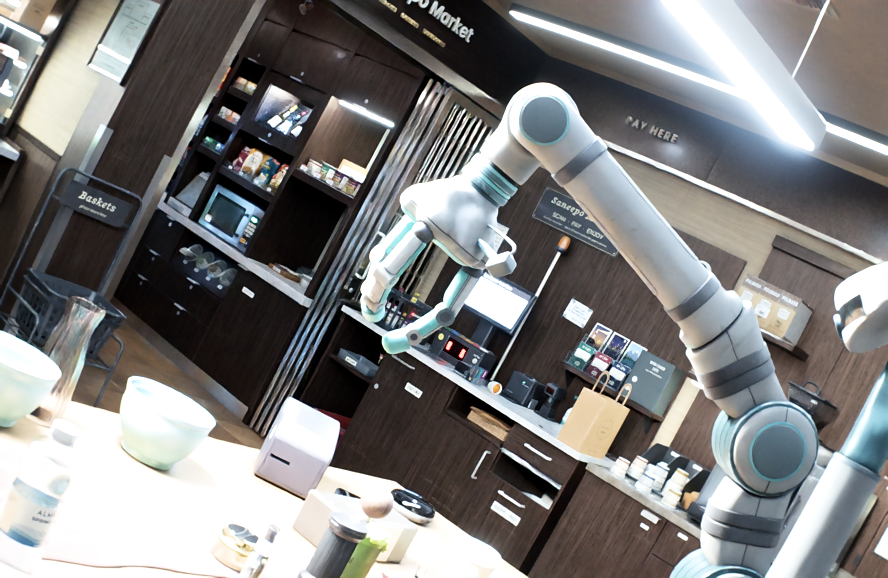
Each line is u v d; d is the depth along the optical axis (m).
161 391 1.942
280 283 6.613
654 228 1.169
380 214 6.381
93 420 1.908
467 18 6.127
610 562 4.896
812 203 5.491
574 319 6.110
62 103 5.117
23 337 4.598
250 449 2.289
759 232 5.643
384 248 1.317
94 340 4.786
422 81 6.451
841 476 0.999
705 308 1.170
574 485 5.282
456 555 1.902
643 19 5.002
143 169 5.068
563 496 5.251
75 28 5.252
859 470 0.992
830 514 0.995
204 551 1.593
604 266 6.095
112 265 5.060
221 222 7.123
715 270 5.714
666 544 4.771
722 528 1.187
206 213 7.228
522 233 6.457
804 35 3.998
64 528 1.394
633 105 6.256
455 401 5.773
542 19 5.873
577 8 5.432
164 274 7.276
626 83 6.317
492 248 1.282
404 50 5.919
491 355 6.073
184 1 4.864
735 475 1.177
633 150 6.178
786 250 5.476
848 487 0.993
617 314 5.971
